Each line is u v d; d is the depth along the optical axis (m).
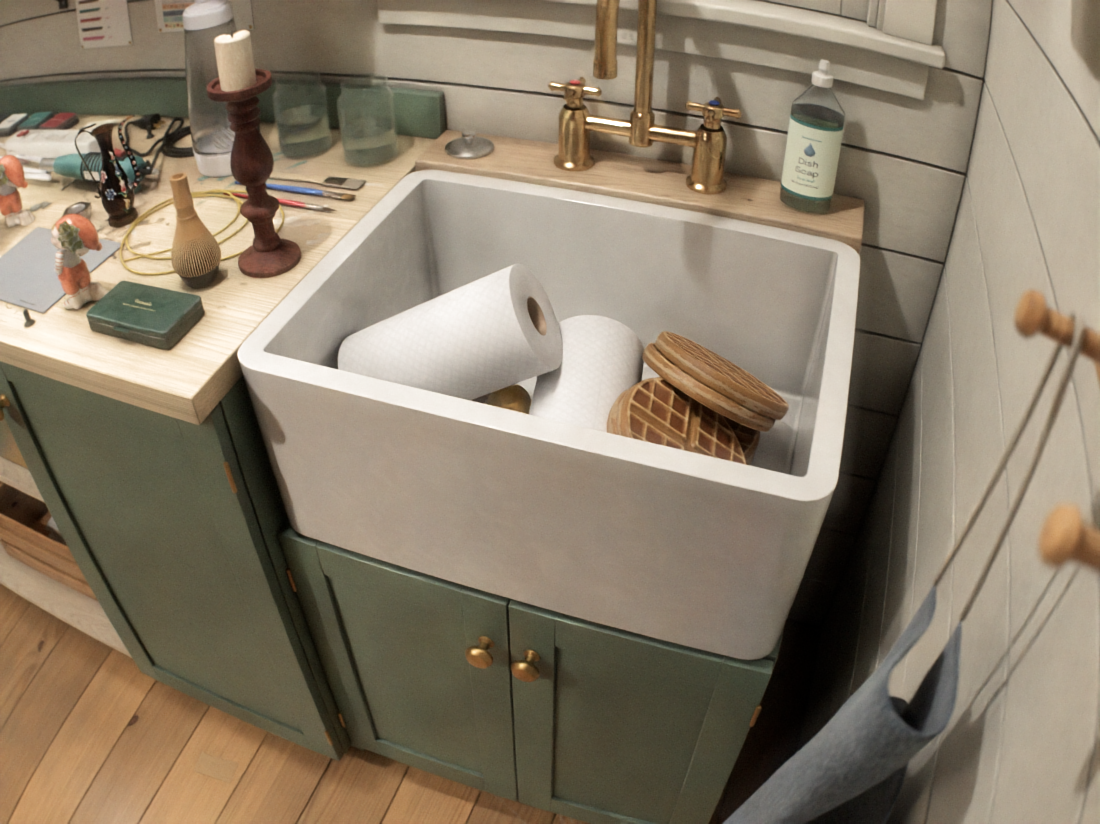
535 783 1.260
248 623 1.172
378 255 1.094
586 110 1.116
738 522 0.769
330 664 1.230
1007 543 0.581
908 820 0.597
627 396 0.945
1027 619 0.484
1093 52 0.457
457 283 1.260
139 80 1.367
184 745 1.475
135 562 1.197
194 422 0.856
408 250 1.173
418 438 0.845
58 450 1.079
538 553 0.896
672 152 1.171
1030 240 0.663
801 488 0.737
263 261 0.991
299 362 0.873
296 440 0.917
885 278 1.171
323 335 1.007
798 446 1.008
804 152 1.023
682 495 0.772
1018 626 0.499
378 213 1.096
